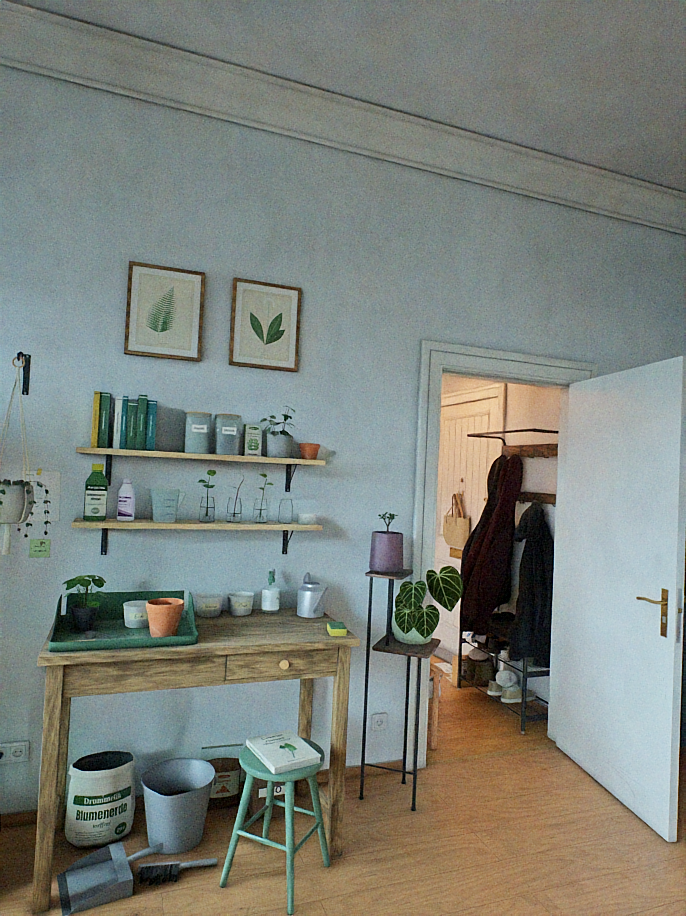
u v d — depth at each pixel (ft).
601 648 9.971
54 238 8.259
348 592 9.731
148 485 8.660
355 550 9.782
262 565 9.237
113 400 8.505
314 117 9.454
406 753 9.590
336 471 9.680
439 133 9.969
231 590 9.065
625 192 11.578
